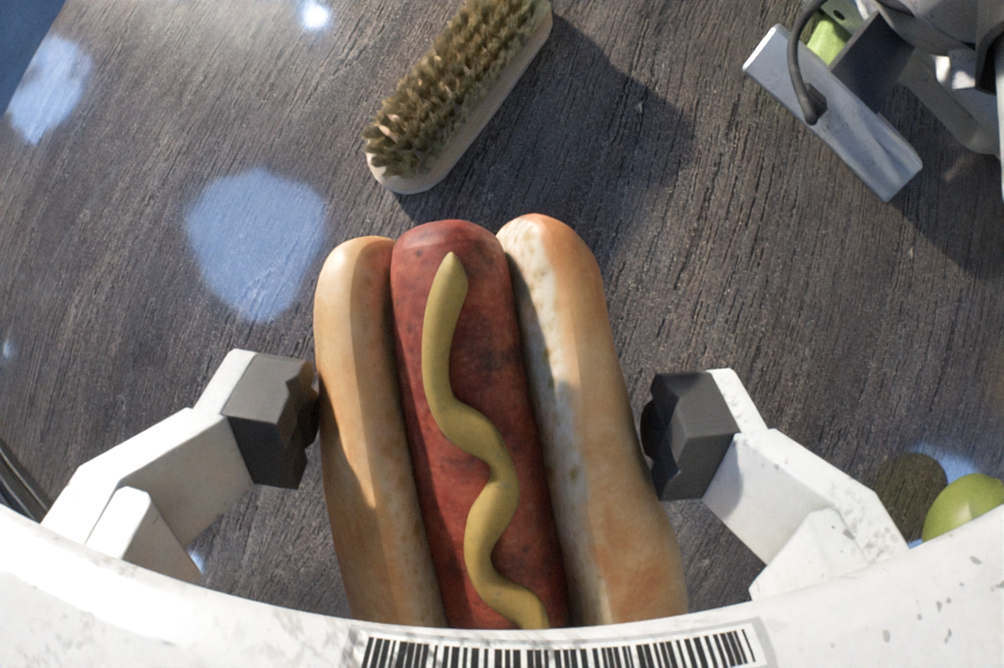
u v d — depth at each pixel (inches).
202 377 10.78
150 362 10.93
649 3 12.34
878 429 9.27
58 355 11.10
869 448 9.18
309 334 10.90
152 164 12.28
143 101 12.81
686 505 9.37
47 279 11.70
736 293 10.46
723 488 2.63
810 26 11.92
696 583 8.83
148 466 1.98
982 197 10.34
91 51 13.55
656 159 11.34
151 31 13.43
